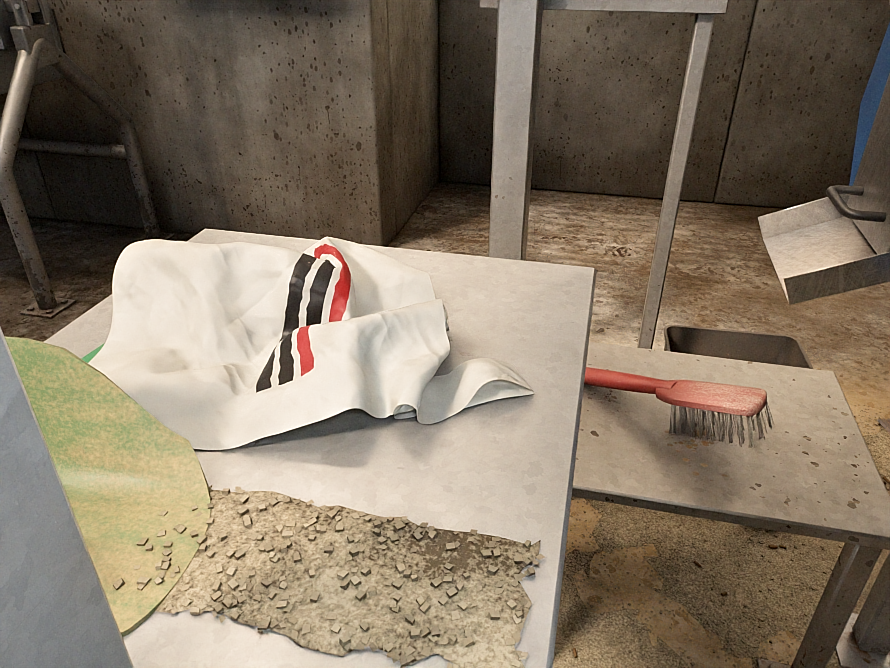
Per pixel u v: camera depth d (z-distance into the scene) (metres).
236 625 0.325
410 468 0.419
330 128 2.047
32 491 0.184
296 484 0.407
